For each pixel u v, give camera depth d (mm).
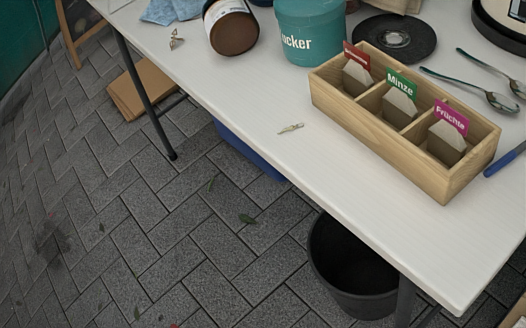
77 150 1565
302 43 537
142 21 690
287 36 538
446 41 592
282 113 524
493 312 1136
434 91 471
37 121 1735
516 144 482
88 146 1575
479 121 444
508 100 512
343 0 517
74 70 1922
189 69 587
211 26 547
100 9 769
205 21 571
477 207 438
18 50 1856
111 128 1617
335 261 1164
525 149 470
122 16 718
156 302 1192
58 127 1668
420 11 637
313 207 1362
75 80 1863
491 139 424
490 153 448
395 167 467
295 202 1370
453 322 1135
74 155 1551
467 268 401
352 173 469
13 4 1627
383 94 492
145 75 1733
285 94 543
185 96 1377
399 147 436
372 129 456
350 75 497
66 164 1527
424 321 928
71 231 1337
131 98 1654
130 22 696
